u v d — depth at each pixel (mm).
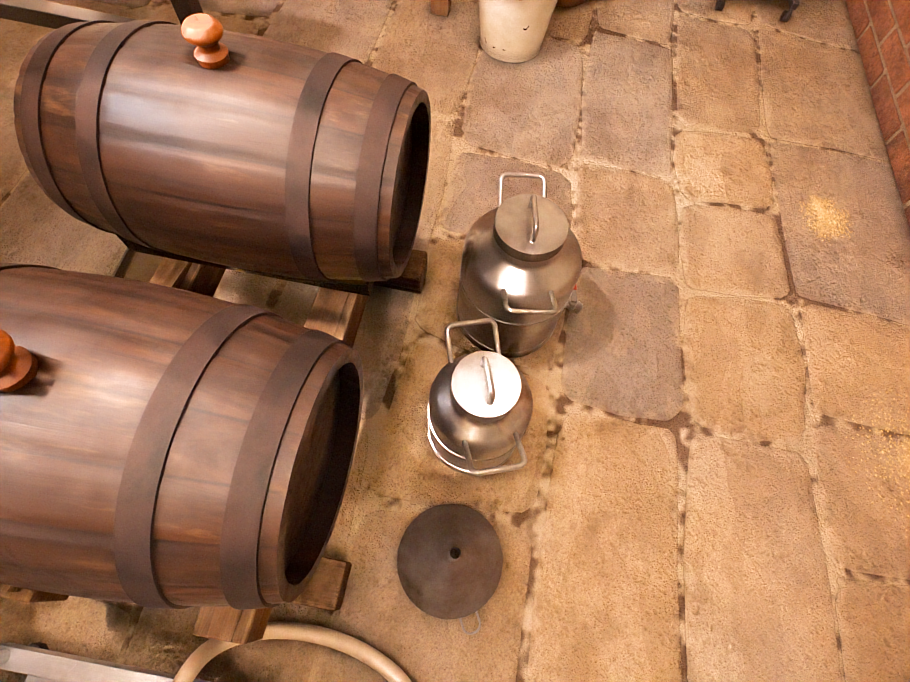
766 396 1177
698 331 1244
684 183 1465
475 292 1006
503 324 1036
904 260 1390
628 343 1214
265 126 619
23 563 443
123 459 426
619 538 1014
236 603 480
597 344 1208
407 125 661
